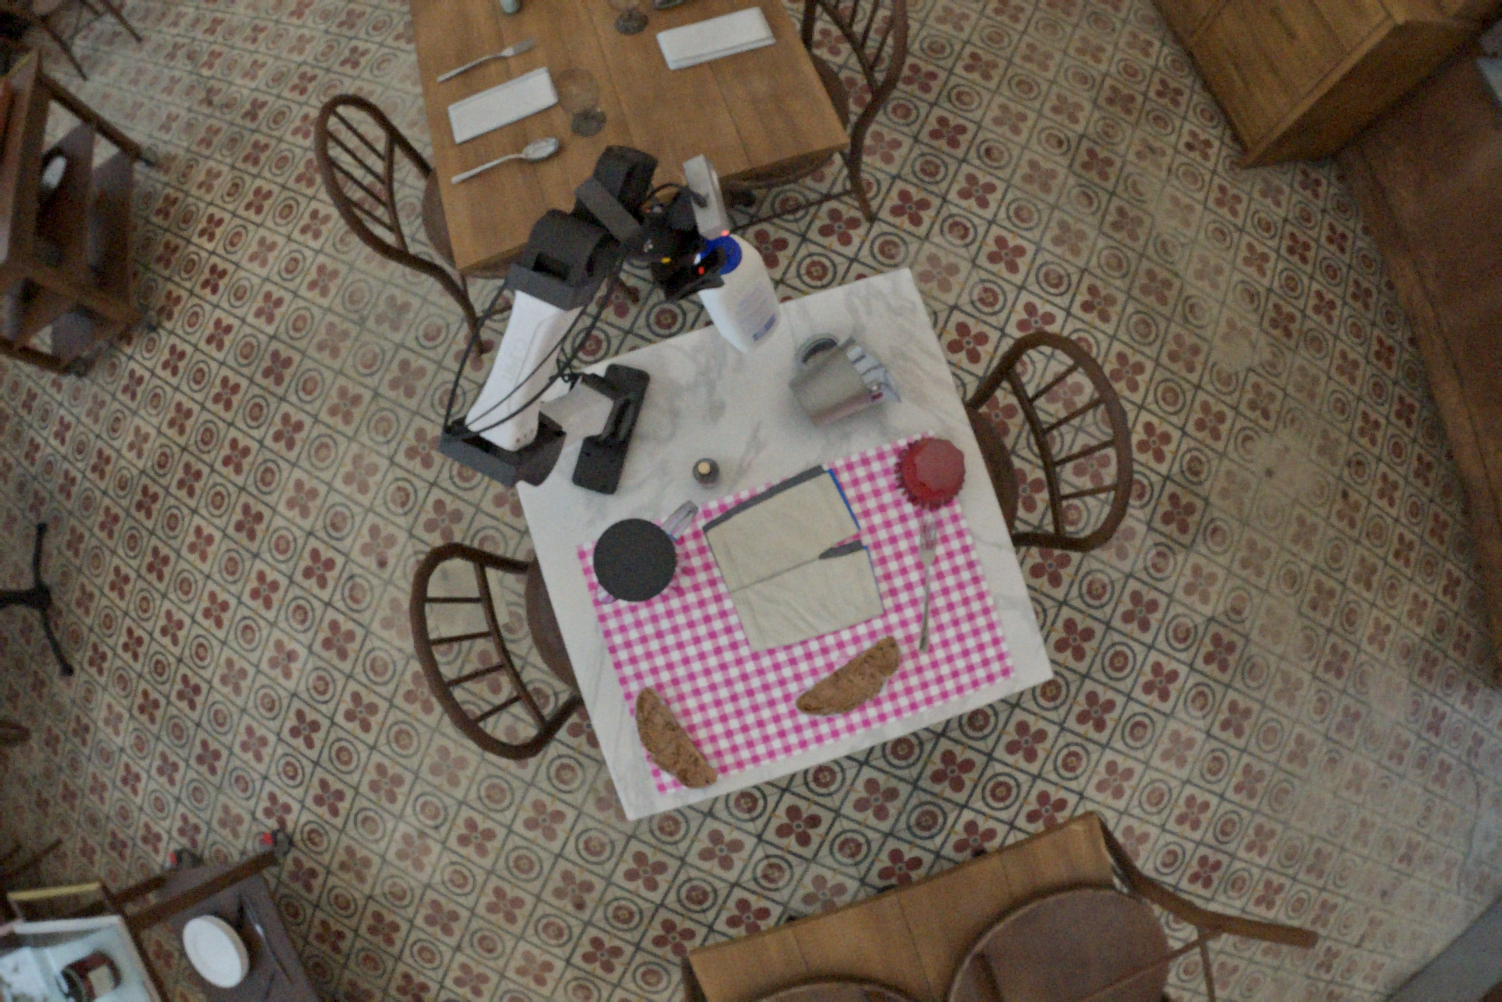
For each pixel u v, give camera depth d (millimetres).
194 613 1994
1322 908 1915
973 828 1953
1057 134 2134
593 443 1264
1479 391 1857
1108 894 1182
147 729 1957
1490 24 1203
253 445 2041
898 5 1261
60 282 1553
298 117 2144
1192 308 2086
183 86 2170
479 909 1925
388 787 1955
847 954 1207
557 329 804
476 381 2057
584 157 1332
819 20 2167
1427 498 2038
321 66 2163
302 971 1691
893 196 2109
